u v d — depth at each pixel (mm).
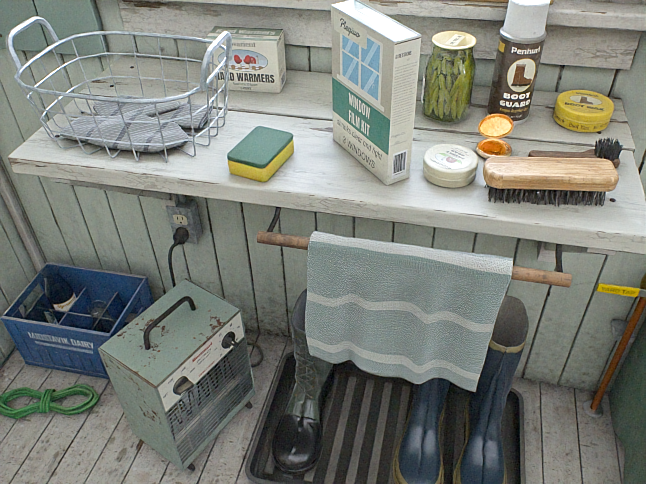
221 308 1298
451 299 830
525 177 783
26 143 964
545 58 1004
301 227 1400
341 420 1460
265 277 1539
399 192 840
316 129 975
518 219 789
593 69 1014
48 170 932
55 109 1348
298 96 1061
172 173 889
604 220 782
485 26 994
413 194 835
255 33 1039
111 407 1519
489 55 1023
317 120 997
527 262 1309
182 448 1310
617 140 873
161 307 1306
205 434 1374
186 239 1435
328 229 1384
